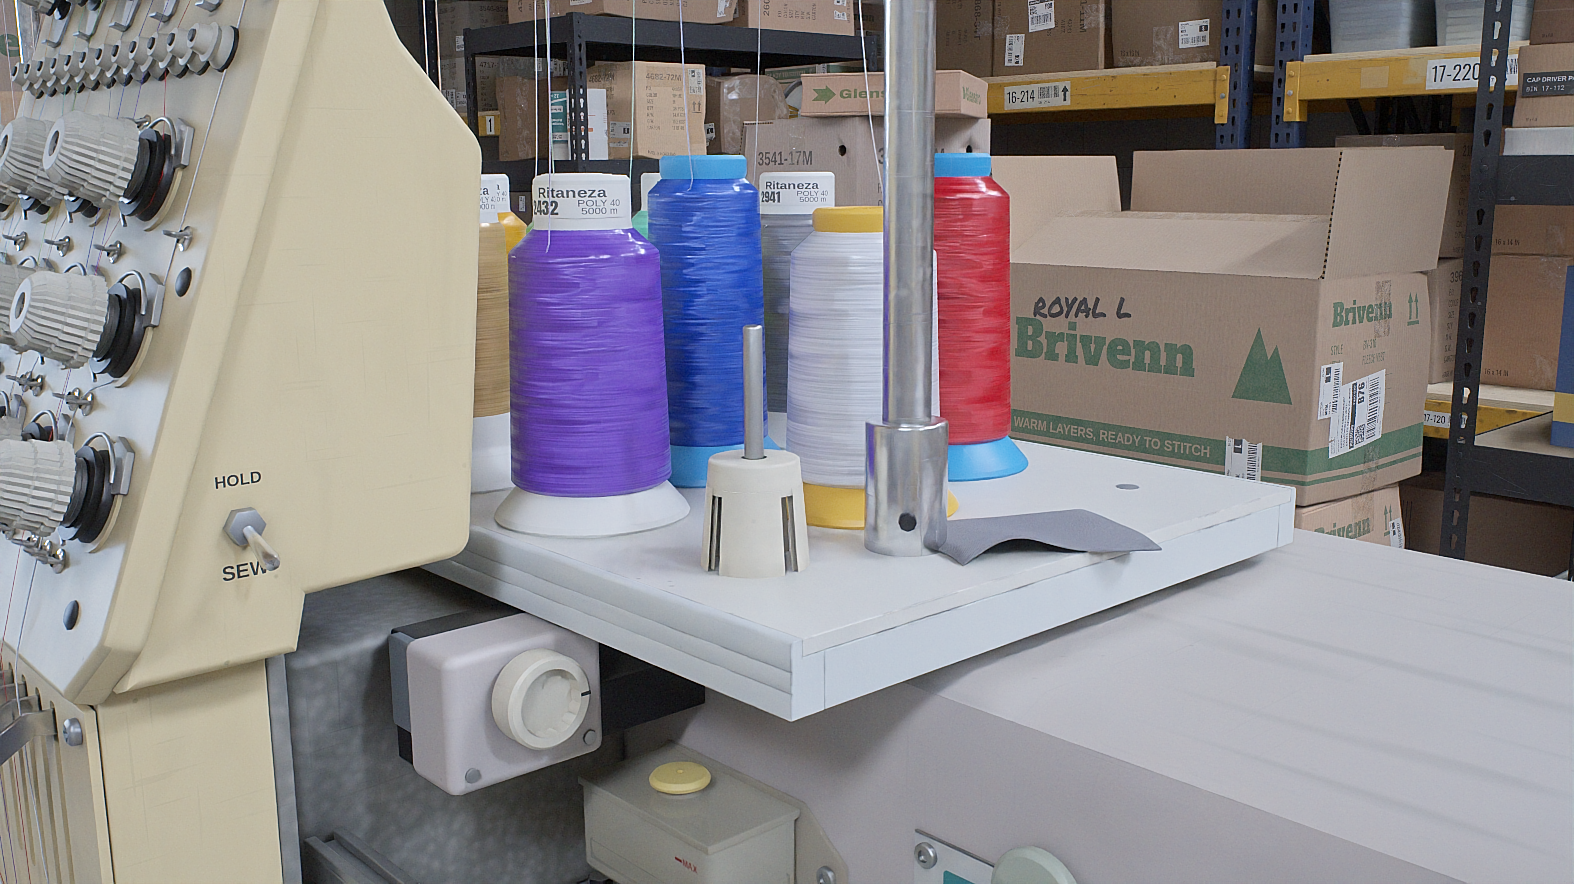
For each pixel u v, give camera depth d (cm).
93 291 38.7
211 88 39.9
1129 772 37.9
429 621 47.9
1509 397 373.2
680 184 54.3
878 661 39.3
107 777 39.4
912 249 43.6
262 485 39.8
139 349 39.2
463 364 43.6
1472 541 437.9
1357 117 466.7
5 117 270.7
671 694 49.8
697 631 39.9
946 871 42.8
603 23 402.5
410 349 42.3
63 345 38.2
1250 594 50.7
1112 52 453.1
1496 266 389.1
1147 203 247.1
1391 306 202.5
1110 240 220.7
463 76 737.4
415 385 42.6
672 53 493.6
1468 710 39.8
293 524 40.6
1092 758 38.8
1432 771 35.9
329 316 40.4
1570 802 34.0
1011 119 598.6
